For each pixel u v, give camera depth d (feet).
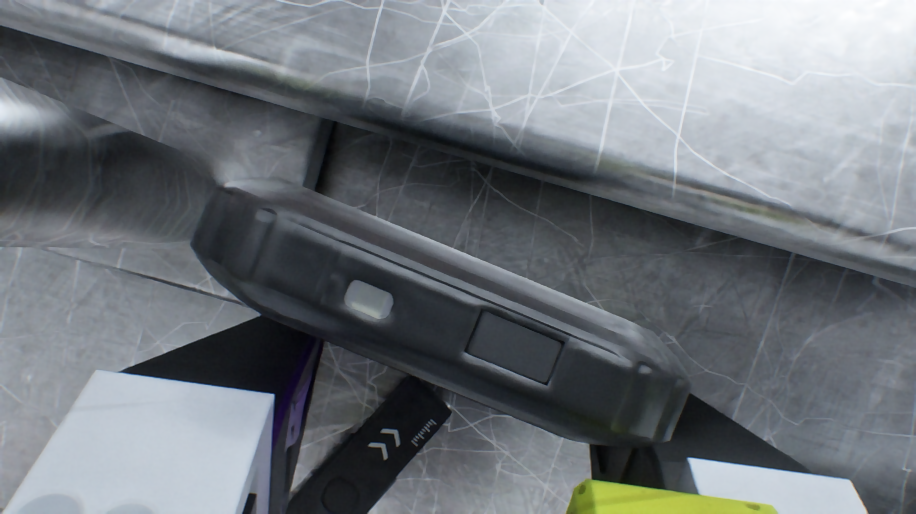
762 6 0.461
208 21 0.452
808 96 0.462
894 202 0.463
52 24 0.462
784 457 0.400
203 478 0.281
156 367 0.384
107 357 0.695
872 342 0.713
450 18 0.456
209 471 0.284
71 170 0.360
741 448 0.402
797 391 0.711
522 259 0.704
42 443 0.694
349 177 0.700
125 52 0.470
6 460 0.693
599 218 0.706
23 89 0.344
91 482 0.271
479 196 0.703
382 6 0.455
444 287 0.272
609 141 0.459
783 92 0.461
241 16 0.453
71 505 0.264
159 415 0.303
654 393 0.281
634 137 0.459
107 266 0.599
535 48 0.457
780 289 0.711
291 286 0.270
